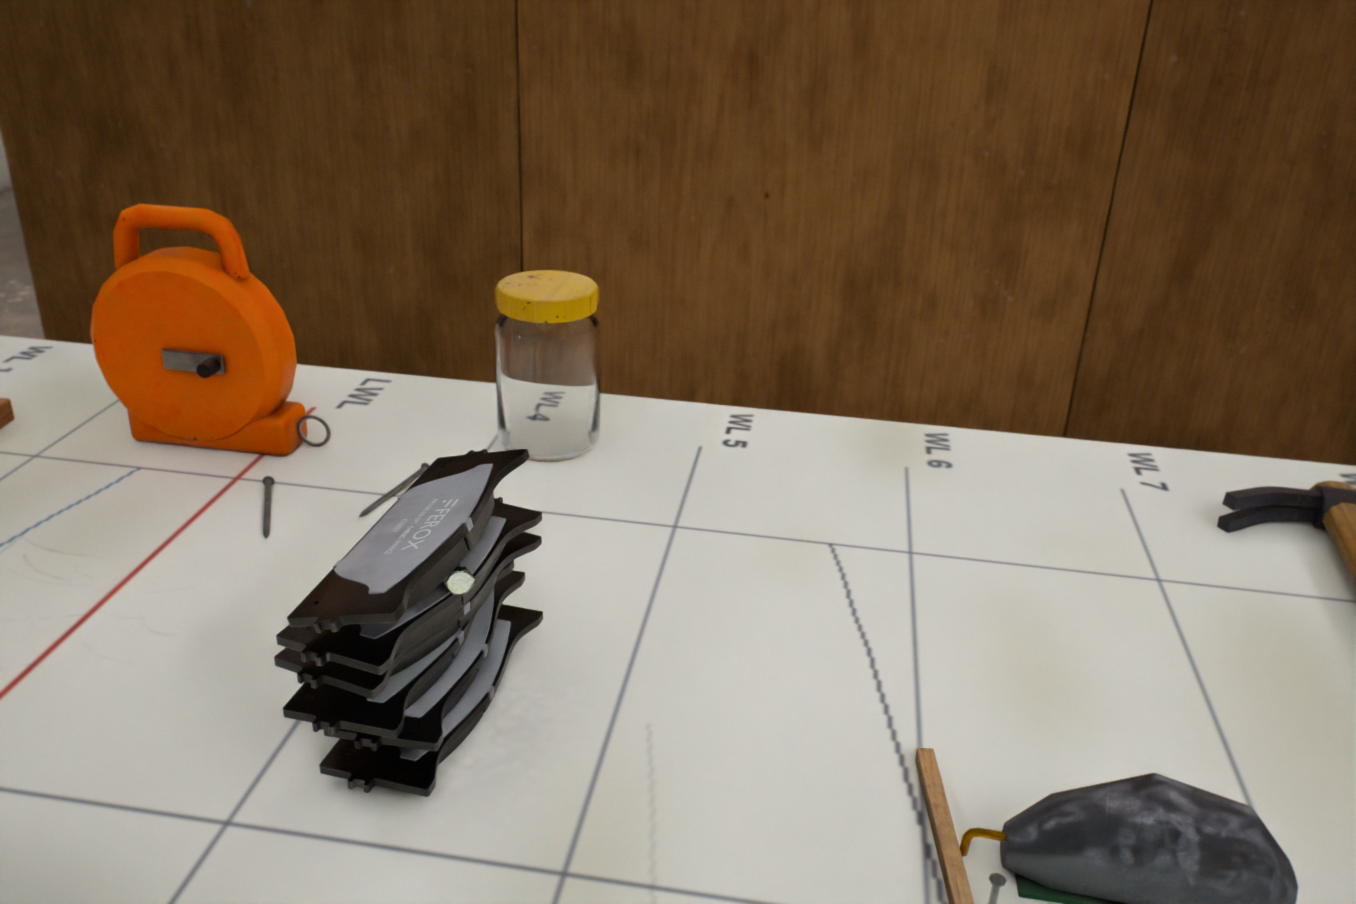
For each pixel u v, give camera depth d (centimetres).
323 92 249.6
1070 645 64.8
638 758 55.2
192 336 78.5
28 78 258.9
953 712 59.1
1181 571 72.3
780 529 75.3
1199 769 55.9
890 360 255.1
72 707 57.1
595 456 83.9
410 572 49.6
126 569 68.4
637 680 60.6
